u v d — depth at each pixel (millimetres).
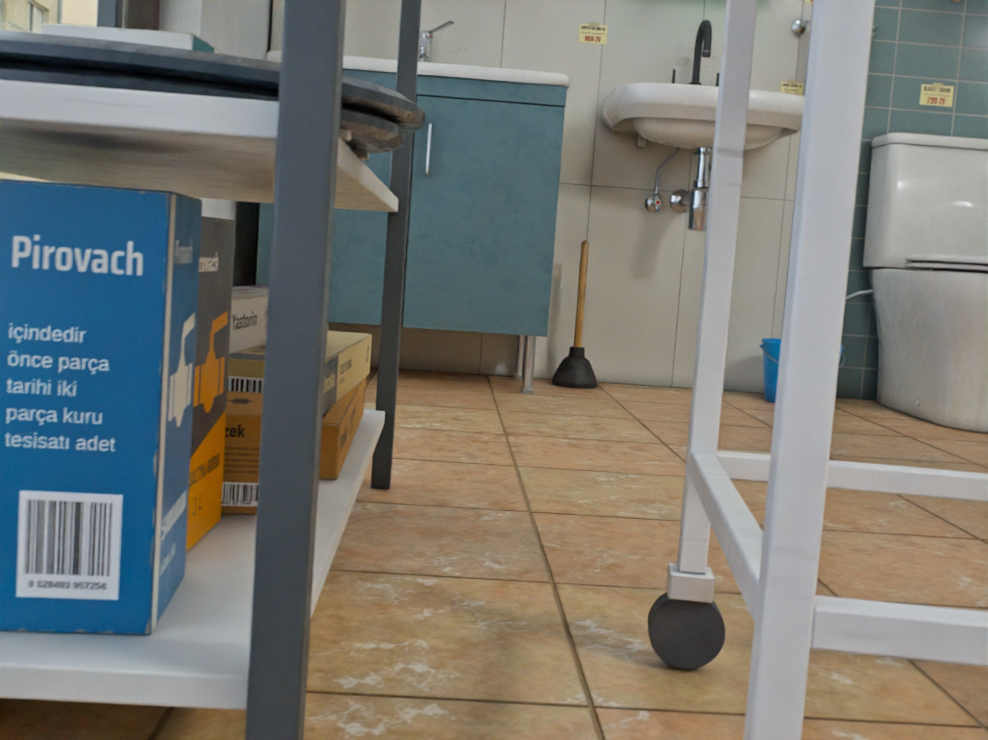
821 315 522
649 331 3311
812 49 526
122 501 645
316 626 1030
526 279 2831
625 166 3263
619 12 3221
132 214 630
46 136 672
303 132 564
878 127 3283
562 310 3294
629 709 894
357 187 1000
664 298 3304
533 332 2845
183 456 735
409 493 1621
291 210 567
